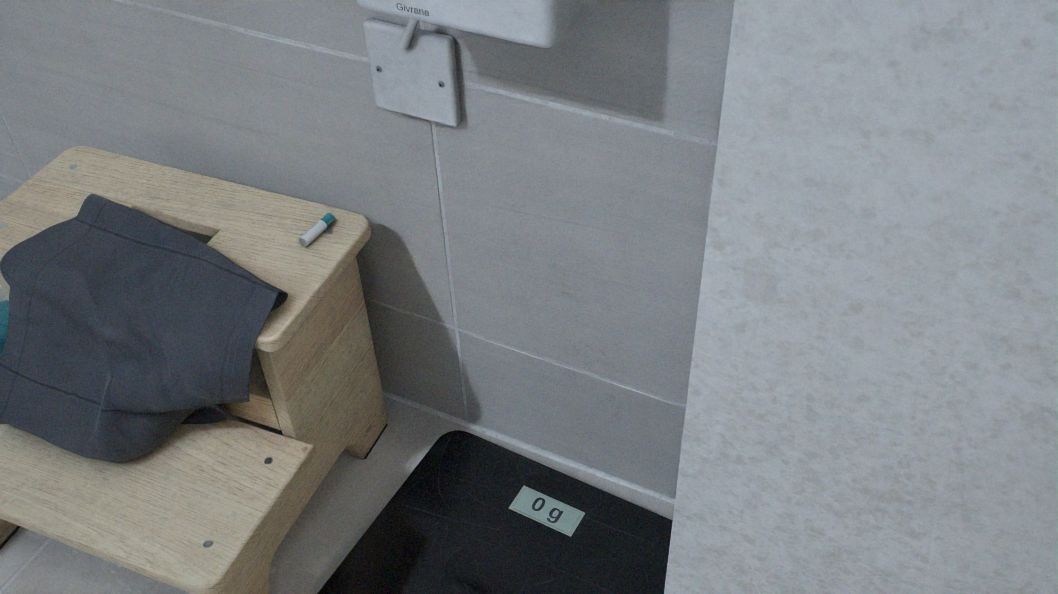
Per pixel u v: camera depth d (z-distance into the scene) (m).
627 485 1.073
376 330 1.105
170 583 0.844
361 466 1.103
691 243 0.819
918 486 0.633
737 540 0.751
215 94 0.971
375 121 0.894
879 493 0.653
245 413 0.953
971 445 0.592
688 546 0.783
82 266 0.893
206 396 0.864
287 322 0.842
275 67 0.908
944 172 0.486
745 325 0.606
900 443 0.616
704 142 0.751
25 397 0.913
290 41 0.879
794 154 0.514
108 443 0.894
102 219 0.930
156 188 0.985
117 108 1.058
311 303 0.868
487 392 1.085
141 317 0.860
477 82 0.812
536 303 0.954
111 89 1.041
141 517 0.883
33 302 0.900
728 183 0.543
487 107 0.824
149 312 0.859
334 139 0.934
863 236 0.529
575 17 0.656
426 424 1.144
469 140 0.857
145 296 0.865
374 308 1.080
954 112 0.464
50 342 0.903
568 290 0.922
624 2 0.704
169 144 1.057
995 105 0.454
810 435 0.644
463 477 1.053
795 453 0.661
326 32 0.852
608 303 0.909
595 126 0.786
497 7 0.635
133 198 0.974
